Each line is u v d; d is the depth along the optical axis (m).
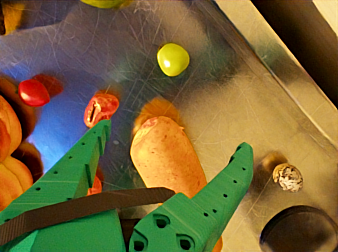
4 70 0.250
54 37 0.242
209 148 0.288
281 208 0.320
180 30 0.246
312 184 0.311
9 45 0.243
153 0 0.236
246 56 0.227
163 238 0.085
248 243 0.335
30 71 0.251
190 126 0.278
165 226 0.089
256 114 0.278
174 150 0.235
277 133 0.287
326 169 0.305
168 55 0.231
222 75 0.262
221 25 0.213
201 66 0.258
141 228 0.087
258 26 0.191
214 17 0.211
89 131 0.143
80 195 0.119
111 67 0.254
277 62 0.200
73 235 0.083
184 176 0.242
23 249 0.082
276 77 0.204
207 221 0.094
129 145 0.282
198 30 0.247
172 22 0.243
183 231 0.088
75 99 0.262
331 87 0.316
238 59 0.258
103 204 0.091
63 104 0.263
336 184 0.312
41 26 0.239
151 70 0.257
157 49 0.250
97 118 0.248
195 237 0.087
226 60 0.257
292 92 0.209
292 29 0.276
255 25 0.190
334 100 0.344
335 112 0.216
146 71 0.257
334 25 0.207
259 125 0.282
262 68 0.210
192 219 0.093
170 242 0.084
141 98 0.265
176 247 0.083
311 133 0.266
